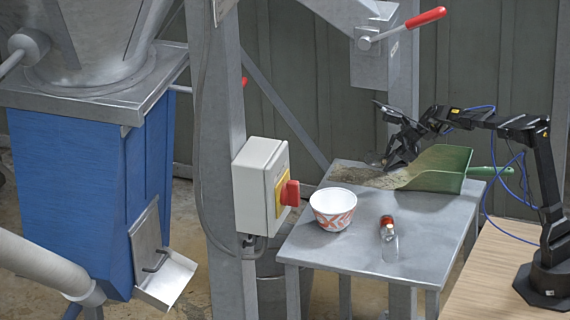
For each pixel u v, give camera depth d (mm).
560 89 4239
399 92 3706
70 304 4329
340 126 4609
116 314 4336
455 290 3455
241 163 2455
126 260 3326
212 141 2465
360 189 3719
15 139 3257
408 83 3681
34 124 3229
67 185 3239
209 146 2473
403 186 3673
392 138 3671
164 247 3515
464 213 3601
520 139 3286
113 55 3104
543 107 4302
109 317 4325
